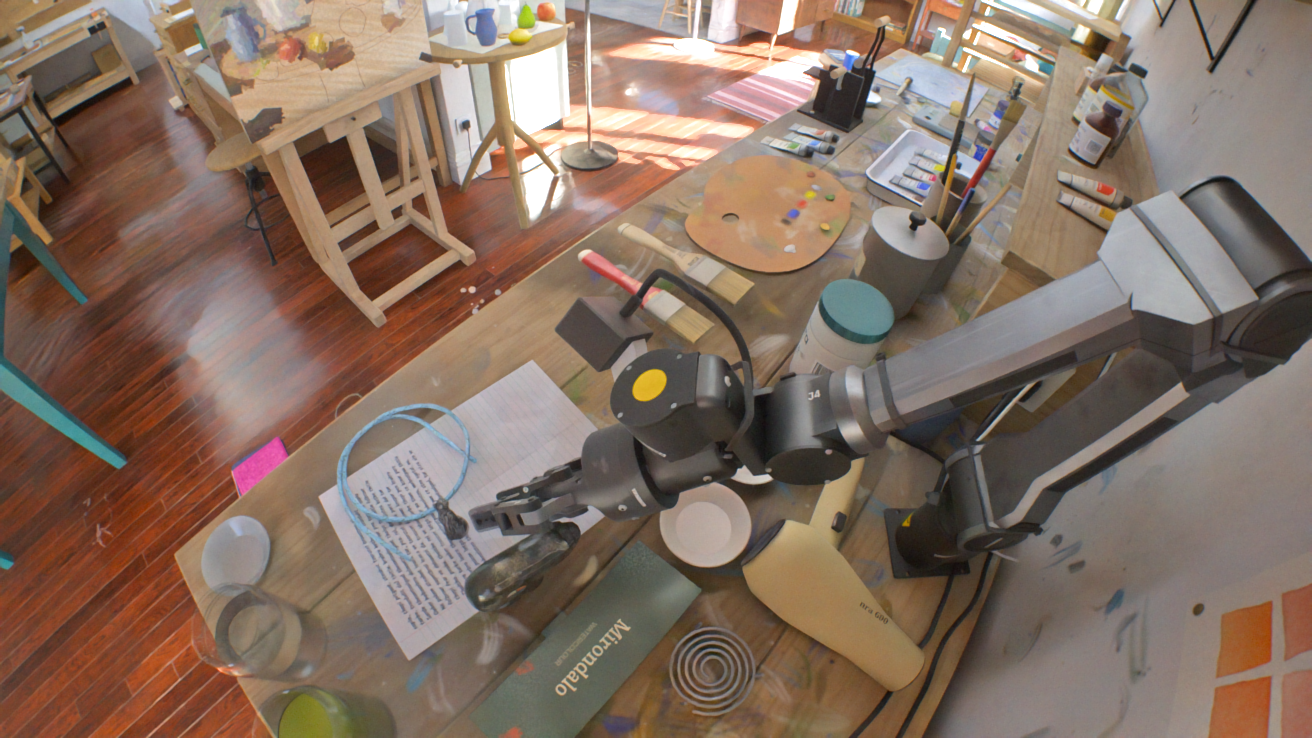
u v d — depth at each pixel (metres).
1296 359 0.204
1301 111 0.254
